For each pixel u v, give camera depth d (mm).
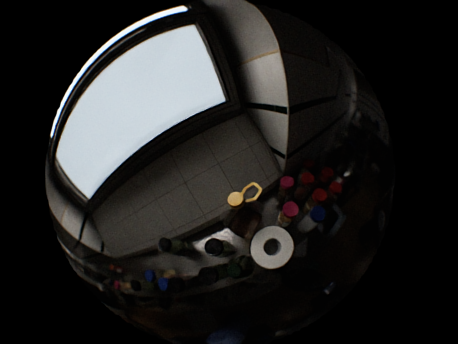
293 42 121
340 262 652
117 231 471
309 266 661
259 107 436
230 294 680
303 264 650
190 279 376
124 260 512
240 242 472
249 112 535
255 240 301
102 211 467
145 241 485
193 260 464
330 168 372
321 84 260
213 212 519
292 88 247
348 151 691
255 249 280
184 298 696
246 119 550
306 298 551
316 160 536
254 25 105
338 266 626
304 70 204
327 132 538
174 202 509
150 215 497
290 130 364
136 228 486
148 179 505
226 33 209
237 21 114
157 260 496
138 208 493
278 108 339
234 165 535
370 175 1055
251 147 544
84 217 362
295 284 337
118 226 474
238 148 539
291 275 626
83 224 321
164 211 504
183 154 522
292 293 775
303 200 490
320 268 847
